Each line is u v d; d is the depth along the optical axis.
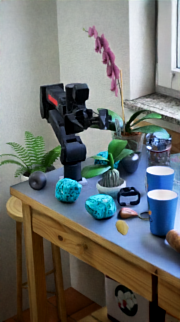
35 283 2.461
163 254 1.907
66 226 2.209
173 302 1.890
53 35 2.932
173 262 1.867
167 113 2.529
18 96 2.891
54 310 3.215
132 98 2.699
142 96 2.727
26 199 2.293
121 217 2.118
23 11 2.800
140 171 2.431
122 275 2.042
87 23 2.777
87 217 2.127
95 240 2.044
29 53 2.873
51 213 2.195
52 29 2.920
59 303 3.094
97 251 2.110
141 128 2.458
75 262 3.307
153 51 2.710
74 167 2.323
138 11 2.602
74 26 2.847
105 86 2.792
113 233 2.027
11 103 2.877
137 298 2.533
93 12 2.731
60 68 2.997
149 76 2.731
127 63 2.654
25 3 2.797
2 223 3.007
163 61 2.661
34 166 2.815
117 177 2.236
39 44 2.895
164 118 2.527
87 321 2.712
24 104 2.923
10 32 2.785
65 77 2.986
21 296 2.929
